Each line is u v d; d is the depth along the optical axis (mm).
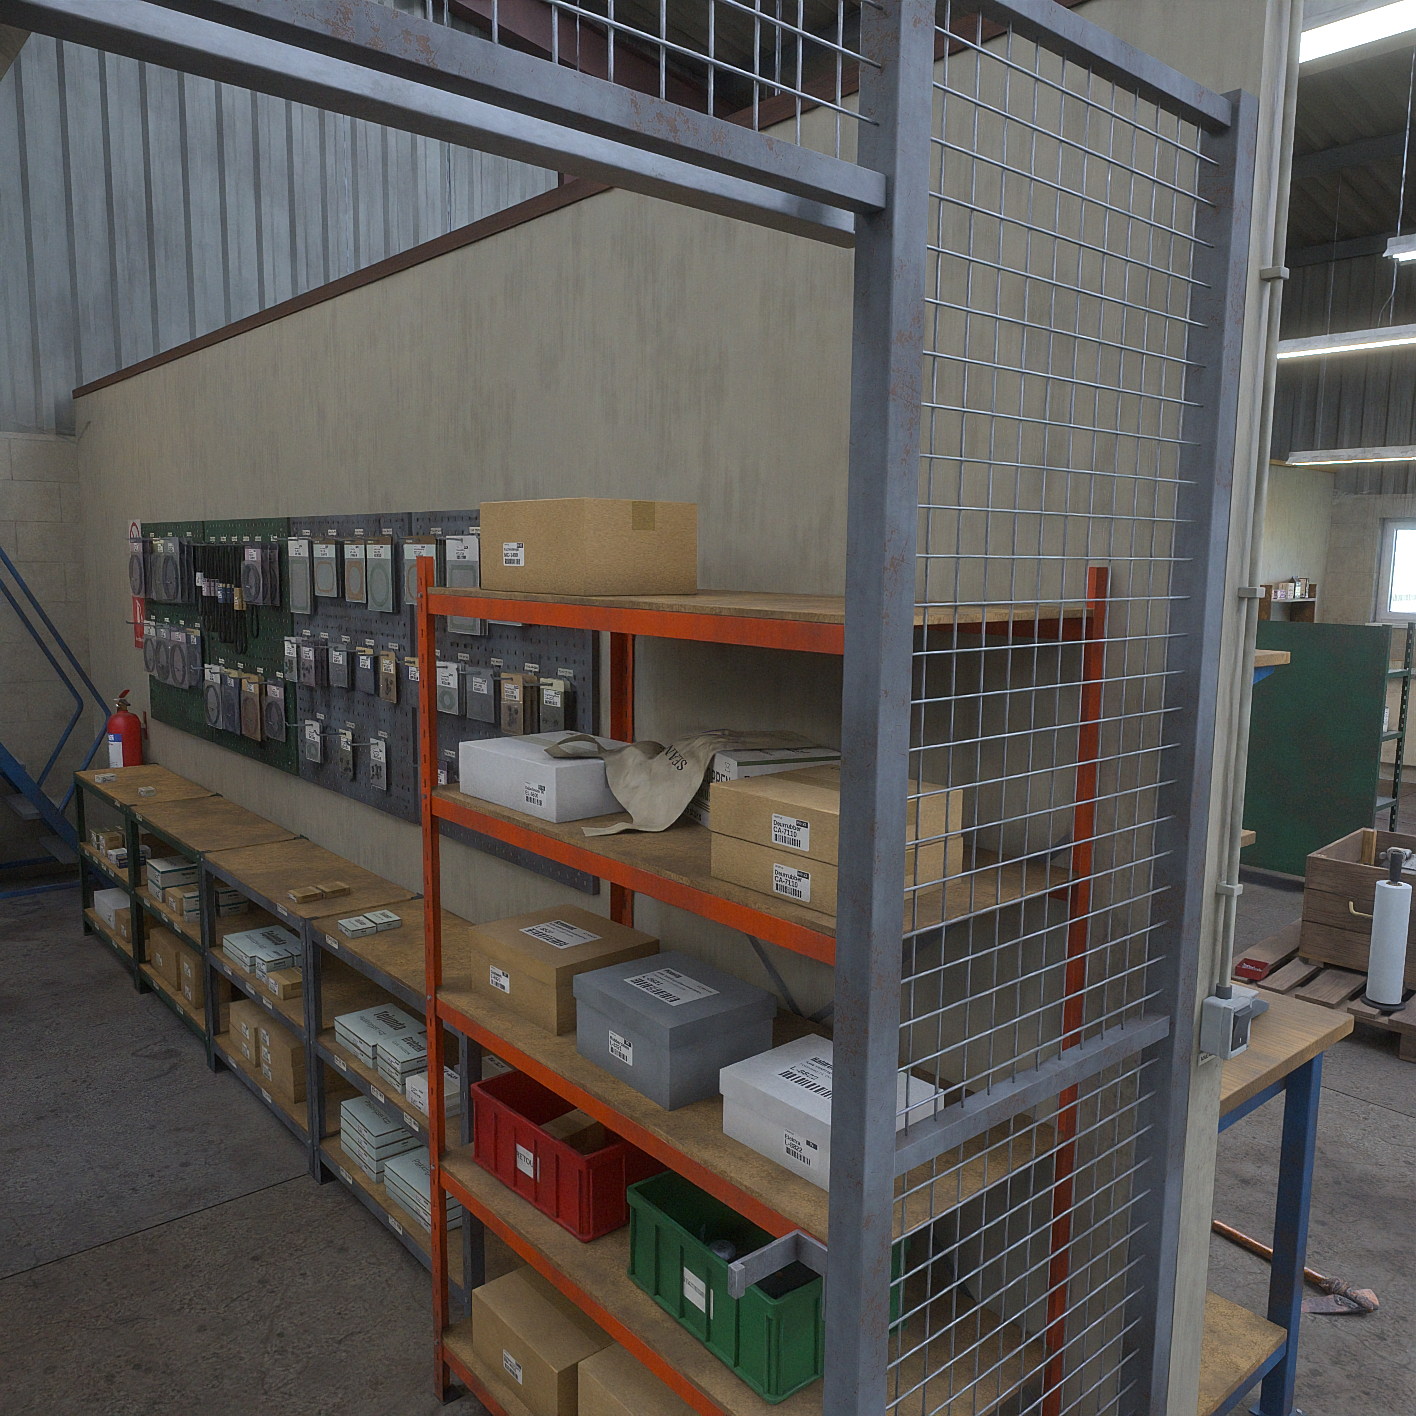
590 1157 2096
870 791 1136
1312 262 10281
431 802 2296
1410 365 9822
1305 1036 2230
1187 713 1559
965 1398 1742
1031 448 1770
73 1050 4169
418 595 2248
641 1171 2196
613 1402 2014
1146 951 1578
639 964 2113
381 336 3406
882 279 1074
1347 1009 4353
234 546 4316
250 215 6753
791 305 2131
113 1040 4258
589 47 7967
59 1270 2903
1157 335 1604
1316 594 9861
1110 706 1702
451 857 3327
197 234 6550
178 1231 3075
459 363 3071
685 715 2461
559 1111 2532
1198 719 1551
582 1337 2251
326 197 7002
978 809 1898
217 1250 2994
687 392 2374
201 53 748
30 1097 3810
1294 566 9982
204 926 3966
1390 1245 3082
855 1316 1209
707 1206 2110
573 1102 1978
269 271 6828
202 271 6588
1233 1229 3094
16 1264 2925
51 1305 2769
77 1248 2995
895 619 1121
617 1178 2156
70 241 6161
